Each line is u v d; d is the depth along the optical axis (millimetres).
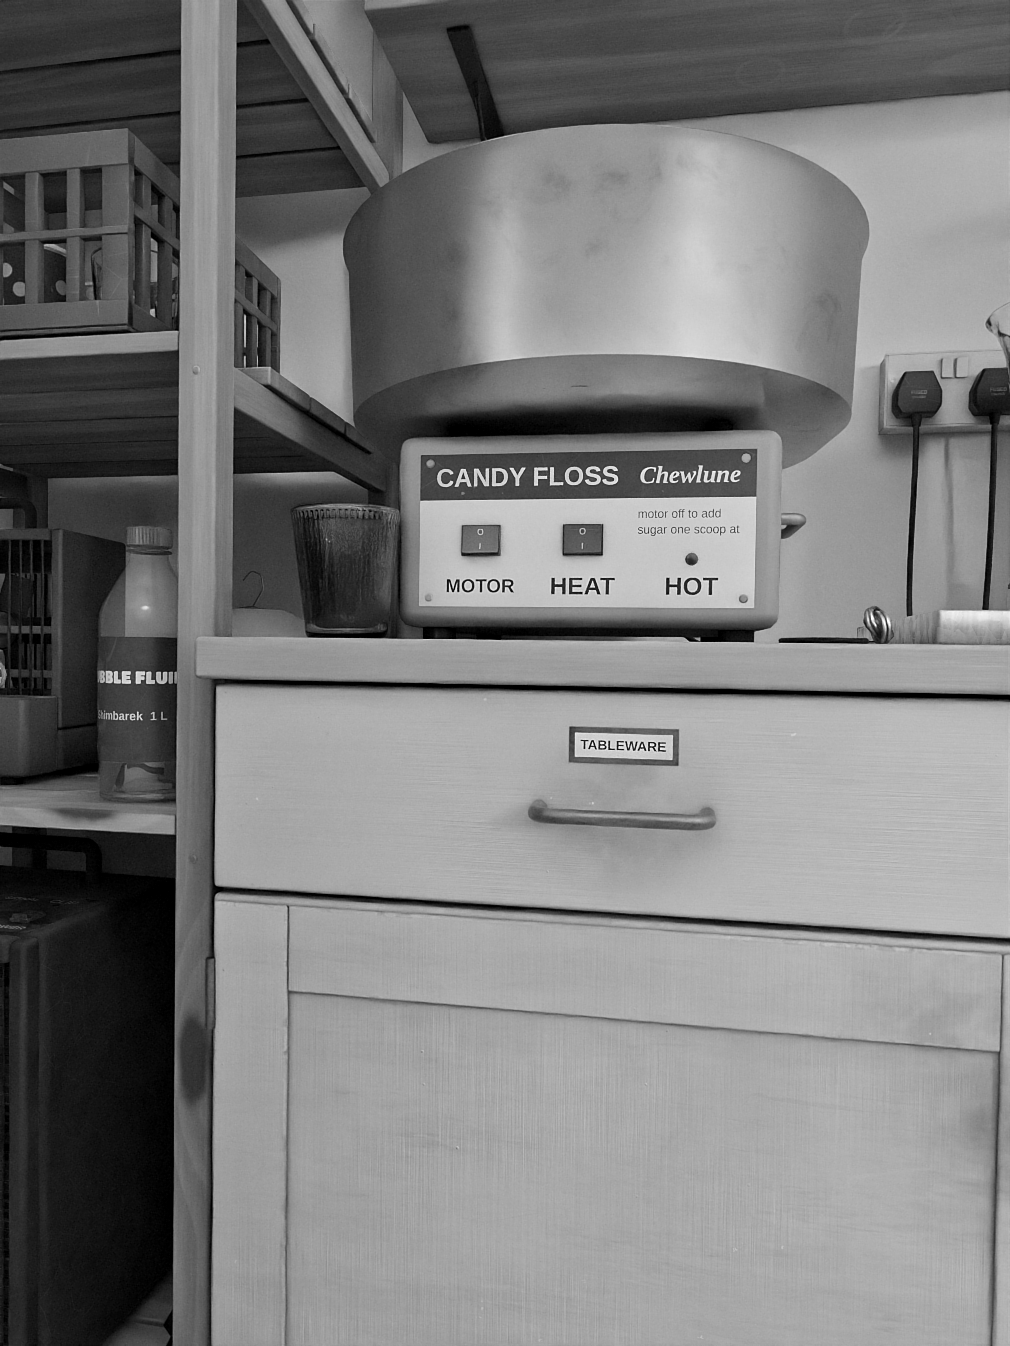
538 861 615
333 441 964
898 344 1082
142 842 1276
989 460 1066
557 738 611
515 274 642
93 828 735
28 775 865
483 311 653
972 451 1069
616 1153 609
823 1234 585
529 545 716
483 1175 626
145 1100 944
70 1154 834
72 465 1164
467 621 728
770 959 584
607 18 943
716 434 696
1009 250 1058
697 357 637
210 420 706
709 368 646
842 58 1001
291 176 1142
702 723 594
